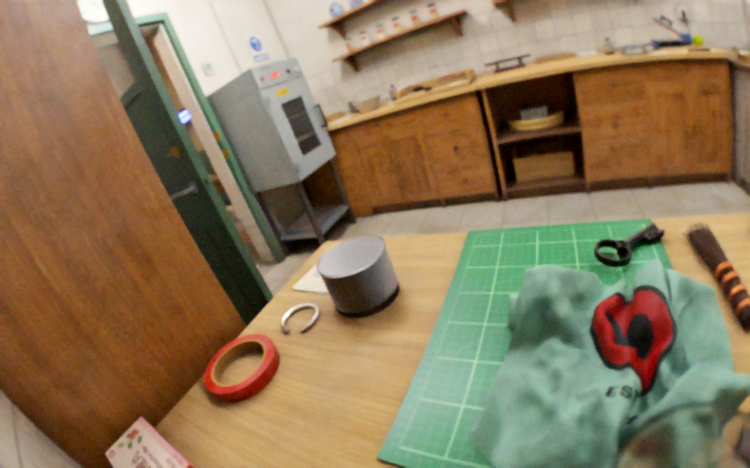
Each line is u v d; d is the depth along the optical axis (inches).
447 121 82.46
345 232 110.96
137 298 15.79
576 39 67.39
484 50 84.09
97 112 14.18
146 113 44.87
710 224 9.60
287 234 110.12
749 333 5.14
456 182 90.86
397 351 13.51
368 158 102.35
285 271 103.38
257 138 89.46
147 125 46.30
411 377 12.03
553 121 70.59
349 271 19.27
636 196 60.54
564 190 75.28
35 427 10.24
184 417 14.61
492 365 10.70
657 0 45.74
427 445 9.21
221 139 92.85
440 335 13.08
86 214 13.89
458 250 17.94
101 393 13.73
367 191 109.25
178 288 17.73
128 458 11.30
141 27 73.14
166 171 50.20
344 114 115.47
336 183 108.69
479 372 10.71
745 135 33.34
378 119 92.74
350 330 15.94
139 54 38.15
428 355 12.45
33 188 11.85
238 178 97.50
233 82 82.38
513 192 83.97
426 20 87.81
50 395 11.74
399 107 86.17
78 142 13.50
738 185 40.49
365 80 109.86
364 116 93.20
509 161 97.82
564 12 65.04
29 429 9.33
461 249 17.90
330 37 106.70
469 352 11.67
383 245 17.16
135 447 11.80
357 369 13.54
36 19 10.94
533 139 89.63
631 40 57.59
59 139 12.74
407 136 91.10
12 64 10.44
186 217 53.62
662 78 45.52
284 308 20.07
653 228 11.23
